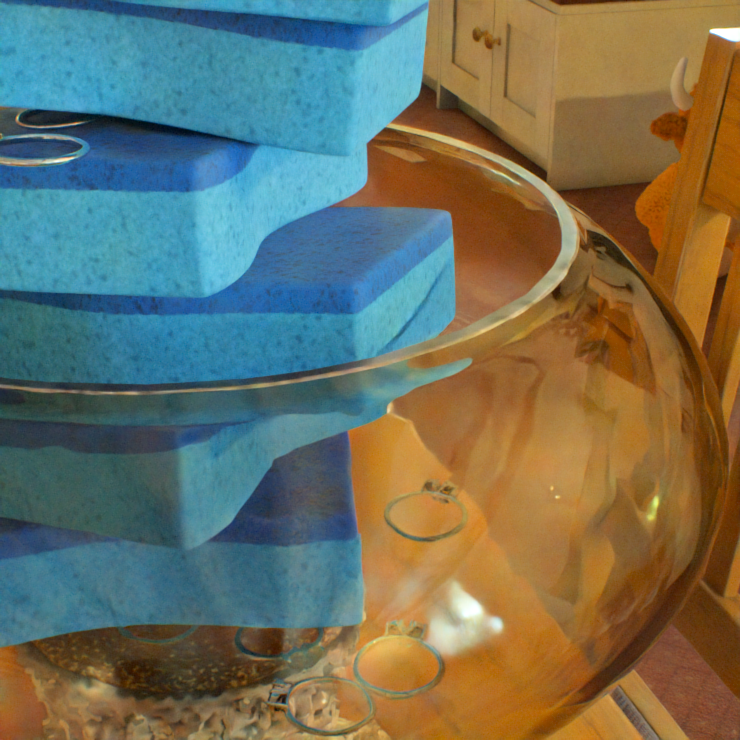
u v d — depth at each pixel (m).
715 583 0.955
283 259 0.322
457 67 3.732
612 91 3.275
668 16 3.252
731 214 0.933
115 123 0.329
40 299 0.321
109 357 0.316
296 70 0.296
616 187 3.356
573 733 0.497
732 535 0.939
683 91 2.829
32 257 0.304
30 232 0.302
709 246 0.981
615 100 3.286
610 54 3.240
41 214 0.300
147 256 0.297
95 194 0.296
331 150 0.300
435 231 0.347
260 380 0.269
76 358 0.320
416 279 0.336
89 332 0.316
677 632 1.850
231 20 0.298
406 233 0.338
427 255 0.342
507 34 3.436
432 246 0.345
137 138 0.312
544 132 3.306
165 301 0.309
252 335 0.310
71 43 0.310
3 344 0.331
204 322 0.310
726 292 0.948
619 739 0.495
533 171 3.445
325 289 0.304
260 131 0.302
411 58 0.339
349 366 0.275
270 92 0.299
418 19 0.340
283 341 0.309
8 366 0.332
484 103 3.599
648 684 1.756
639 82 3.289
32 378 0.329
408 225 0.345
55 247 0.302
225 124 0.305
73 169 0.296
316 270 0.314
